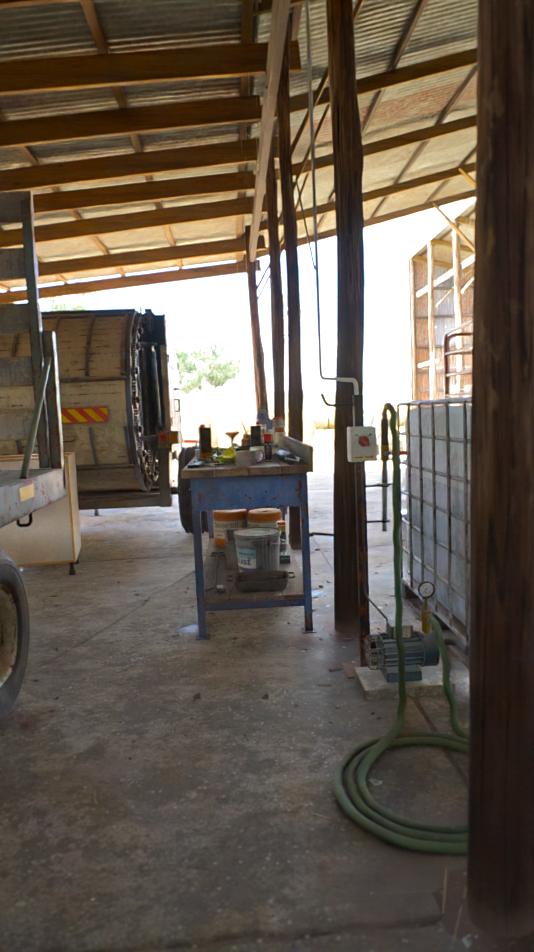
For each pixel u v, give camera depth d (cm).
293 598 314.5
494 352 118.3
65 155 647.3
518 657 123.0
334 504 308.1
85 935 133.3
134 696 250.5
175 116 559.1
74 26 444.1
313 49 557.2
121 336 516.7
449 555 275.5
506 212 114.1
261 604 313.3
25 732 224.0
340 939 129.9
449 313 1791.7
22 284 1164.7
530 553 121.3
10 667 240.0
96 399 501.3
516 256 114.4
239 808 175.9
